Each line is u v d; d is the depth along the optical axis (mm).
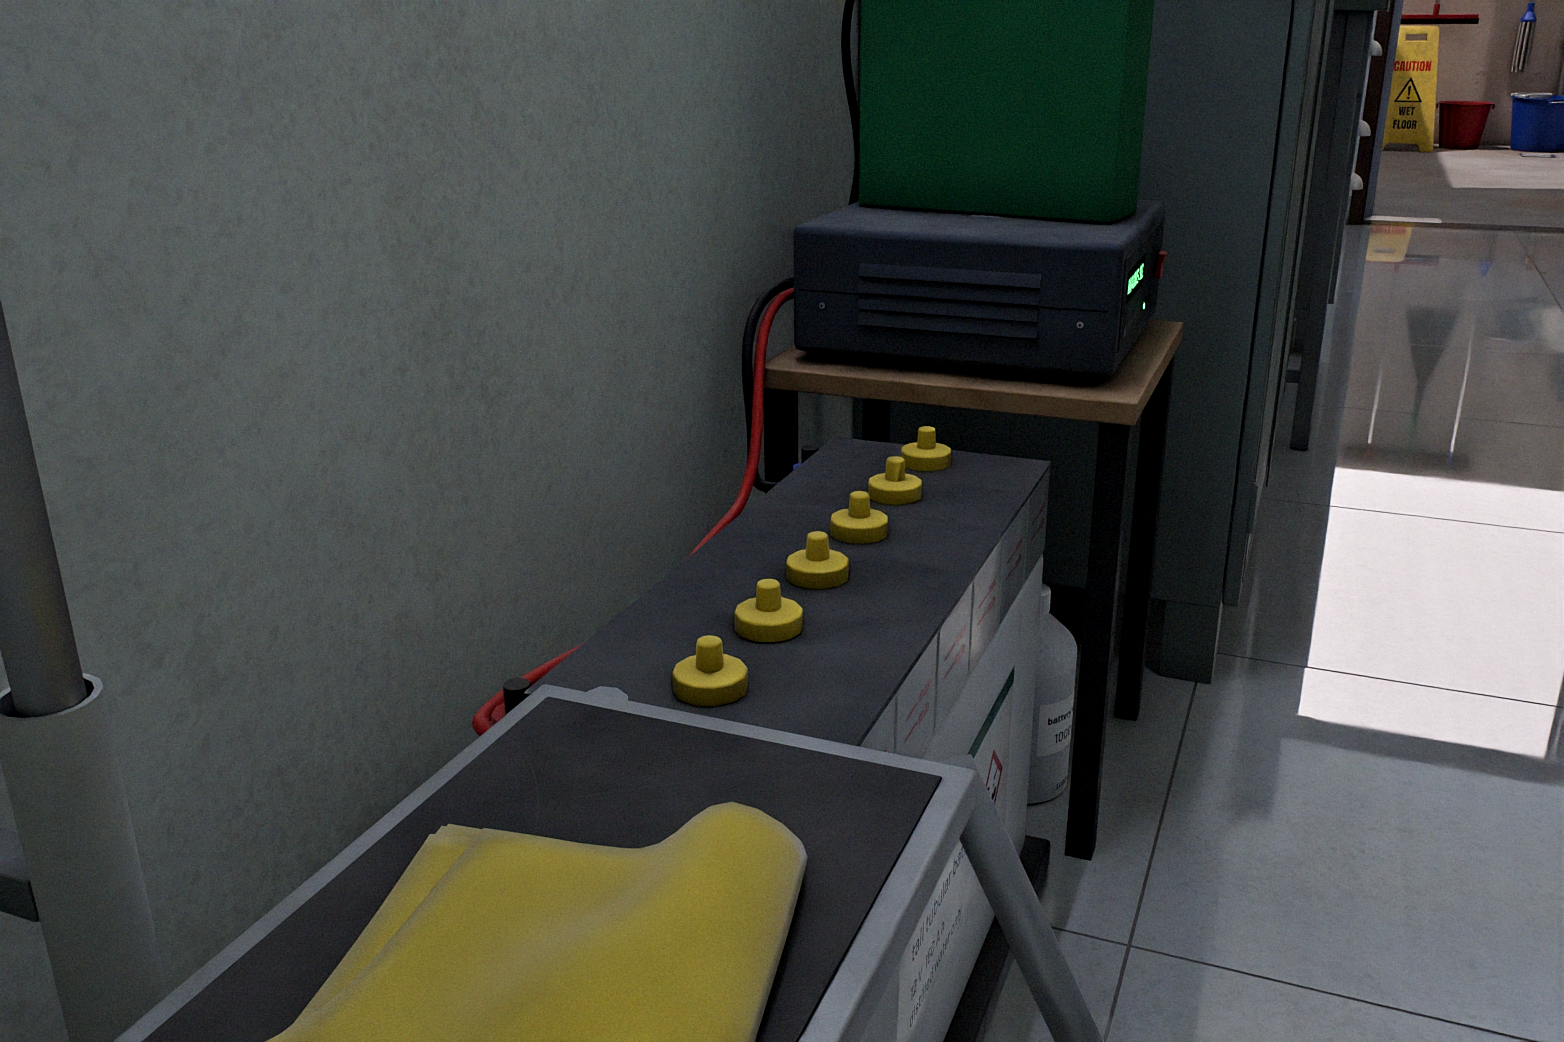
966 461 1115
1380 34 4580
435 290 856
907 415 1630
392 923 479
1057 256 1116
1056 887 1236
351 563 814
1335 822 1329
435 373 867
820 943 476
